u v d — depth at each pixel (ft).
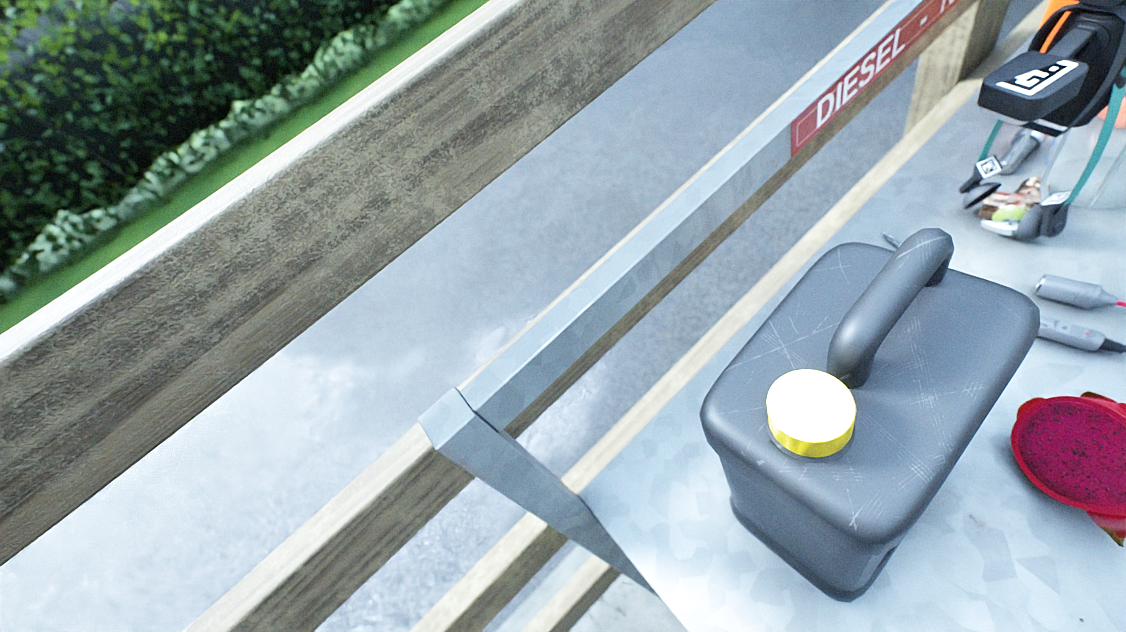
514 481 1.302
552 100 1.159
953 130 2.203
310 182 0.925
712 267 5.404
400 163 1.010
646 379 4.826
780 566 1.430
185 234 0.854
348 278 1.060
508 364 1.133
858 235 2.039
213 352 0.964
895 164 2.728
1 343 0.827
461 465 1.134
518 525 2.219
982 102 1.404
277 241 0.939
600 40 1.162
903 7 1.436
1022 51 2.348
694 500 1.626
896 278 0.868
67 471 0.913
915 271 0.869
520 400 1.169
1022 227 1.703
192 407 0.991
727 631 1.381
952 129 2.208
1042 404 1.300
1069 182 1.853
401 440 1.525
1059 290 1.564
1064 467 1.249
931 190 2.048
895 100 5.988
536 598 3.942
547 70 1.114
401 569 4.516
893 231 1.991
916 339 0.937
